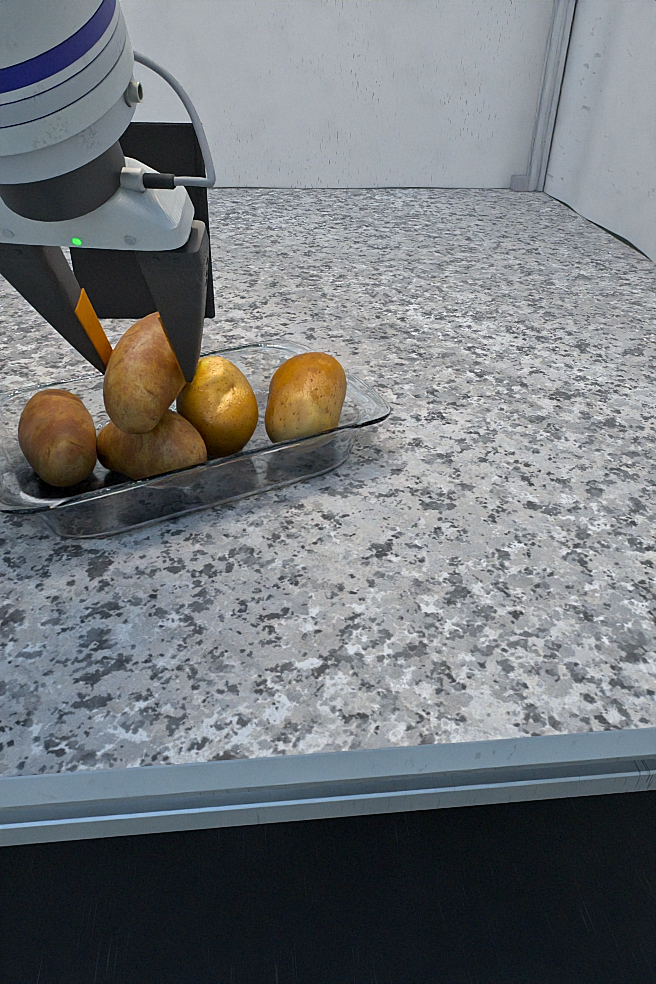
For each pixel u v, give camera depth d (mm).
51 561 482
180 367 487
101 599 453
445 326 846
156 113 1351
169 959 851
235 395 534
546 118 1399
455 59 1357
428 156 1447
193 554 491
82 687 395
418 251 1098
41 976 833
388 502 547
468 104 1399
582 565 490
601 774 421
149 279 405
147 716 380
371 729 376
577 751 386
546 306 910
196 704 387
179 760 359
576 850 972
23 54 260
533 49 1362
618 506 549
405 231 1192
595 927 891
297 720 380
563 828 997
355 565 485
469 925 890
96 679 400
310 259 1052
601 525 529
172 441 499
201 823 403
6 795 356
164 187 355
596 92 1246
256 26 1297
